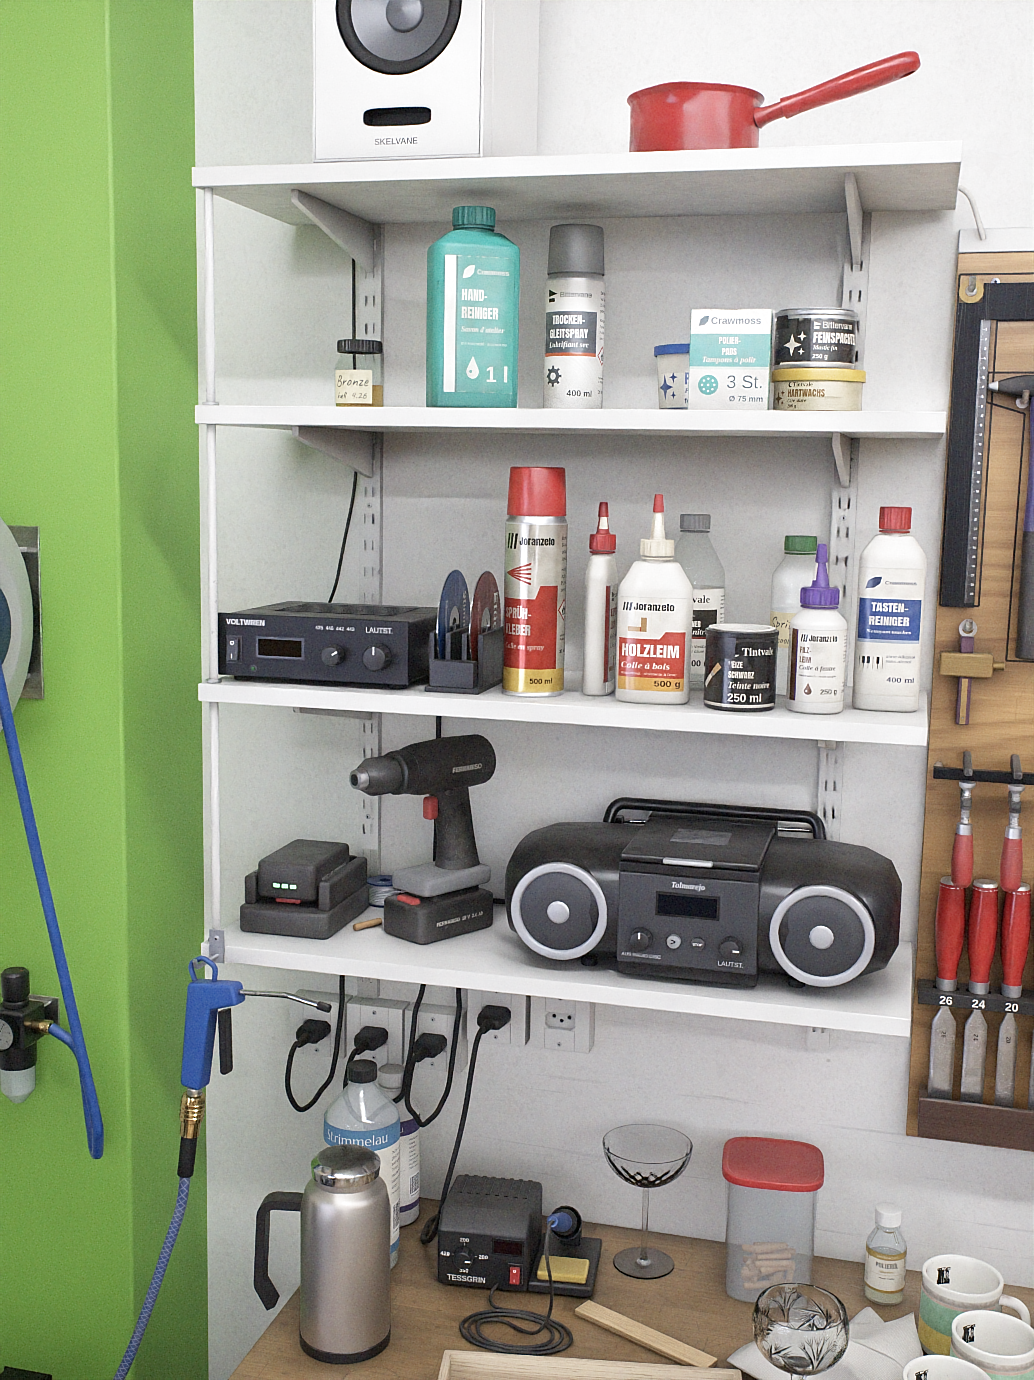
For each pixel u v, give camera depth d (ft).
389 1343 5.319
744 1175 5.570
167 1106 6.256
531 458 5.851
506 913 5.941
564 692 5.319
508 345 5.148
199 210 6.063
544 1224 6.171
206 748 6.377
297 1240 6.583
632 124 4.986
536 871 5.203
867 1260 5.648
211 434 5.260
